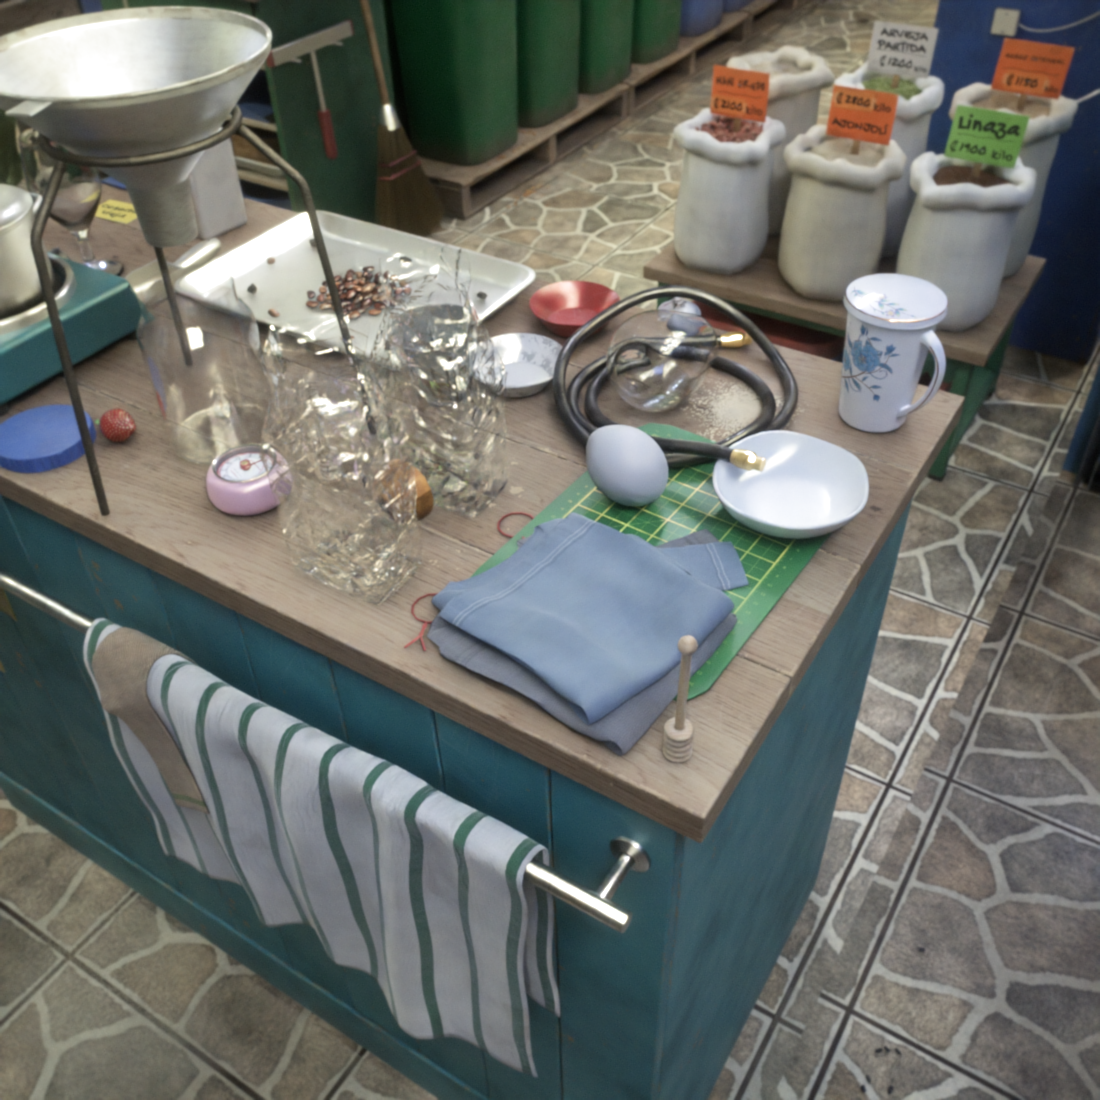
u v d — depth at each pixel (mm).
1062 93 2367
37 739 1469
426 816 798
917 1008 1463
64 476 997
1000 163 2021
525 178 3610
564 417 1019
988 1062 1407
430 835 815
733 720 760
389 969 980
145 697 936
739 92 2214
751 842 1002
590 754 740
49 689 1309
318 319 1208
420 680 797
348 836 907
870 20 4937
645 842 765
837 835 1672
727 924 1045
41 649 1240
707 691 781
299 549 911
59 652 1212
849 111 2116
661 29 4102
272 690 961
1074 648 1957
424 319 1062
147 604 1002
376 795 818
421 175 3195
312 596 867
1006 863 1628
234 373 1127
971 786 1735
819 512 912
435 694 796
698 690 778
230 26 881
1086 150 2406
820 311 2229
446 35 3157
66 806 1585
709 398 1071
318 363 1139
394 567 891
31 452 1000
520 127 3668
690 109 4114
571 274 3111
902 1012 1459
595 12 3705
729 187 2217
